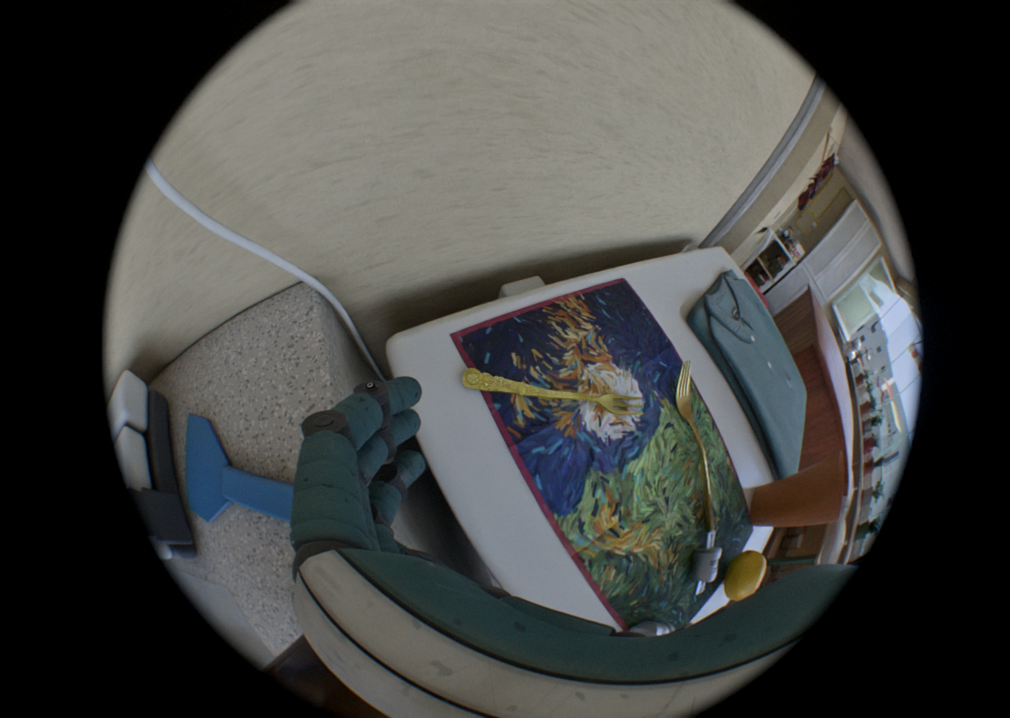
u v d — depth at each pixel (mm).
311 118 66
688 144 204
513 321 213
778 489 145
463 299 313
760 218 799
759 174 656
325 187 111
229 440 88
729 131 184
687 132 183
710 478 183
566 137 162
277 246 118
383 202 148
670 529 154
